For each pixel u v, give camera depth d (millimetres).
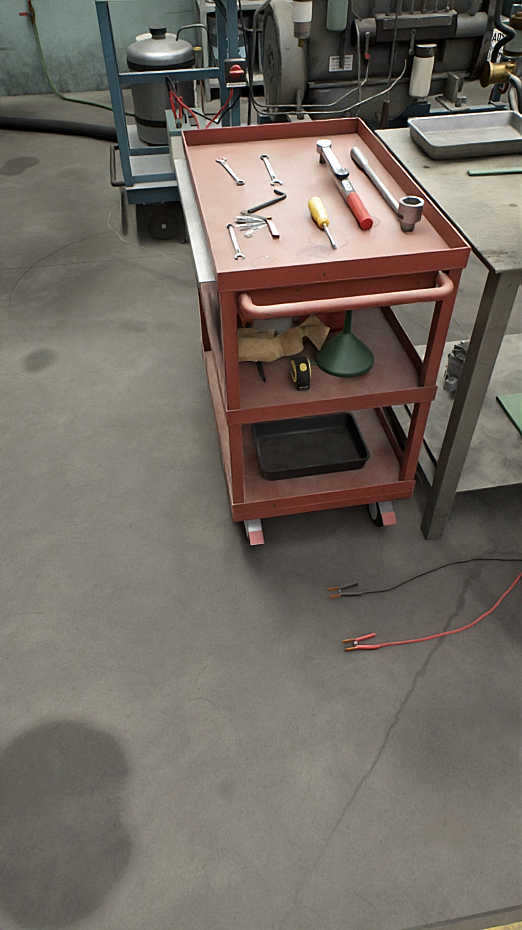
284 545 1866
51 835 1342
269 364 1622
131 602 1737
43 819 1364
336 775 1416
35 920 1241
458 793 1387
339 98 3111
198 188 1564
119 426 2247
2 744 1476
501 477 1799
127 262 3088
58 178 3826
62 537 1900
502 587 1754
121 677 1585
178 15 4789
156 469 2094
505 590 1747
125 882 1281
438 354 1425
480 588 1753
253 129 1764
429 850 1313
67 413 2301
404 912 1240
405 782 1404
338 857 1306
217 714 1516
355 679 1572
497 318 1339
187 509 1970
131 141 3378
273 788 1399
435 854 1308
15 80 4905
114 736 1484
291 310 1196
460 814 1359
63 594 1759
